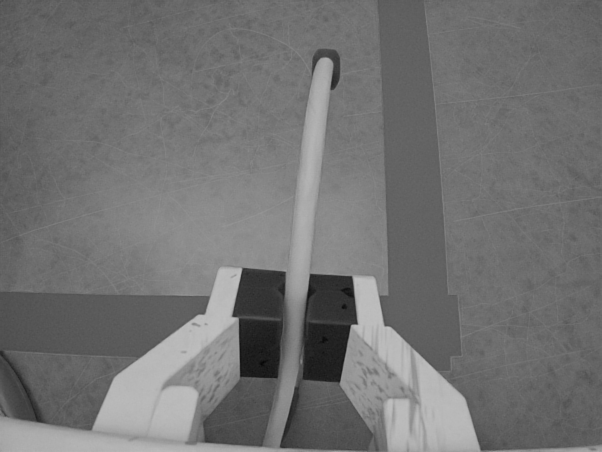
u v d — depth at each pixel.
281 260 0.243
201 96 0.271
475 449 0.059
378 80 0.277
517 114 0.273
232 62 0.278
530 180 0.260
